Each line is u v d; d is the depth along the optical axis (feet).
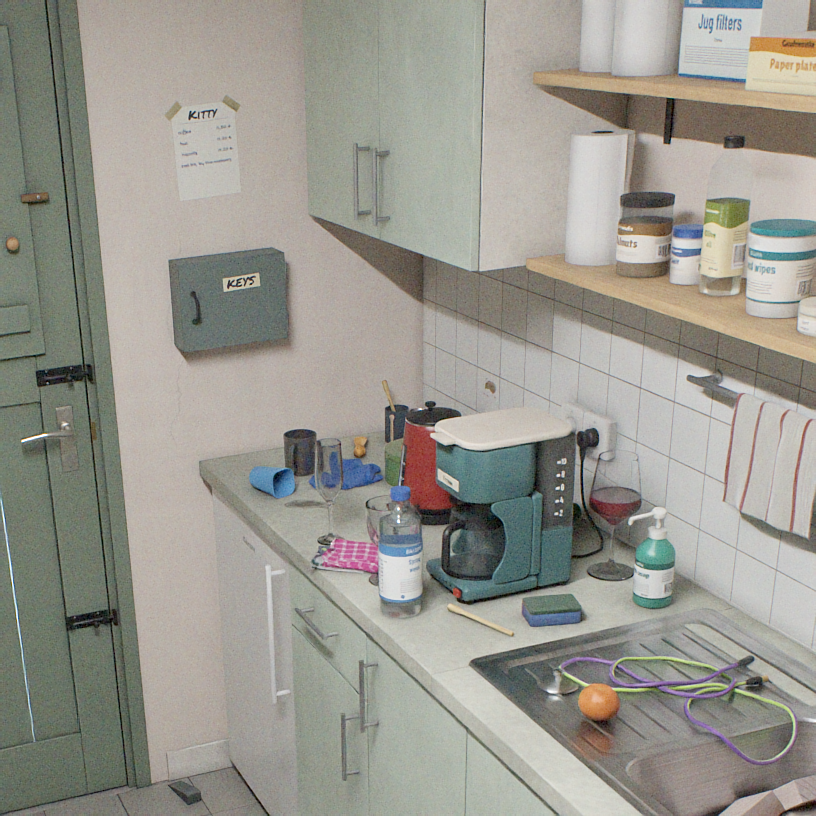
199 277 10.455
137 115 10.084
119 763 12.284
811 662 7.615
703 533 8.449
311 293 11.092
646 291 7.506
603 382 9.149
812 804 6.964
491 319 10.387
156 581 11.665
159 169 10.293
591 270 8.061
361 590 8.801
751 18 6.592
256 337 10.803
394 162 9.138
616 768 6.732
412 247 9.132
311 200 10.579
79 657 11.724
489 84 8.021
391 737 8.564
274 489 10.543
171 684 12.121
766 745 7.061
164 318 10.767
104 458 11.025
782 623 7.918
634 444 8.953
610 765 6.760
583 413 9.298
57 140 9.979
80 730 12.020
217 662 12.188
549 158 8.335
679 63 7.189
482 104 8.073
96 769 12.228
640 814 6.381
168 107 10.135
